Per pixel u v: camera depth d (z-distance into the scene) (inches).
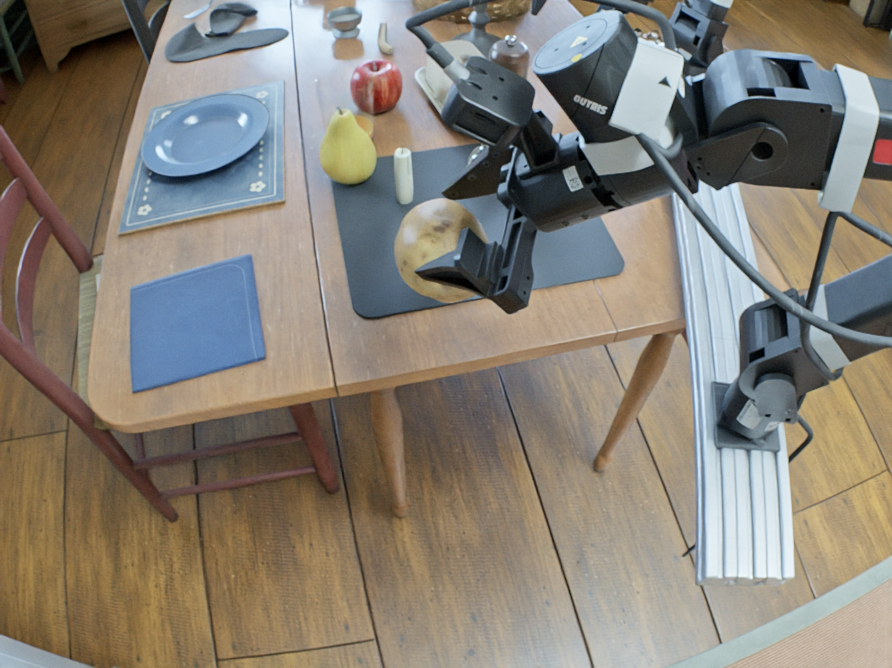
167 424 23.51
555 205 15.30
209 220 29.37
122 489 51.19
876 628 43.09
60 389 32.15
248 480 47.26
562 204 15.20
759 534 19.39
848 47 110.40
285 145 32.70
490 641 45.09
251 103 33.67
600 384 58.86
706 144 12.11
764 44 104.22
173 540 48.81
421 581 47.95
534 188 15.36
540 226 16.09
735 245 27.32
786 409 18.28
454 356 24.99
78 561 46.71
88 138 82.36
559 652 44.51
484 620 46.11
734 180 12.59
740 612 45.71
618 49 11.65
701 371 23.30
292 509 51.17
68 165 78.66
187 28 39.60
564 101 12.85
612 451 49.85
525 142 14.50
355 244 28.25
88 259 42.55
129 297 26.57
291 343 25.21
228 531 49.67
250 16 42.75
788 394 17.66
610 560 48.97
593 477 53.37
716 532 19.52
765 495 20.25
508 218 16.55
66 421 54.90
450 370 25.12
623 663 43.77
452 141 32.88
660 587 47.44
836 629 43.61
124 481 51.66
